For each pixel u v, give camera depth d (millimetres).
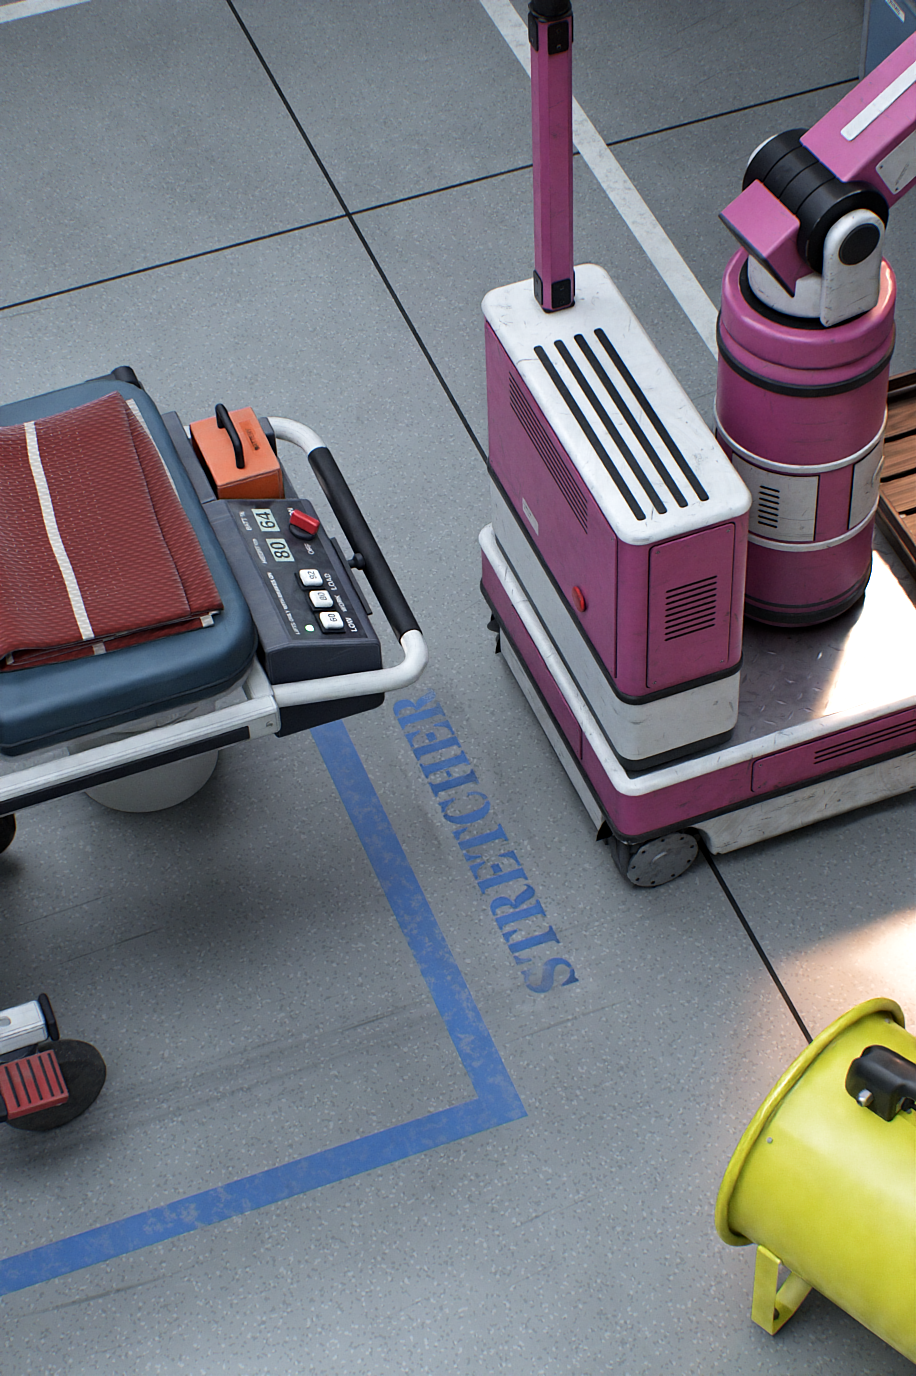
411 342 4818
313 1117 3835
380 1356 3602
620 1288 3653
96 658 3300
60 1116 3816
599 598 3709
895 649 4001
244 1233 3724
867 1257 3319
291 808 4179
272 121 5216
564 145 3605
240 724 3354
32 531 3400
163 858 4127
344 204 5056
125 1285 3680
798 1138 3366
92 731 3310
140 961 4010
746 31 5344
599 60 5301
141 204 5076
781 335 3628
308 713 3480
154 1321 3645
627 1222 3715
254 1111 3844
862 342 3643
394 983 3972
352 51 5343
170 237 5015
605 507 3572
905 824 4121
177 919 4056
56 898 4087
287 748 4252
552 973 3973
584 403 3689
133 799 4156
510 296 3827
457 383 4749
